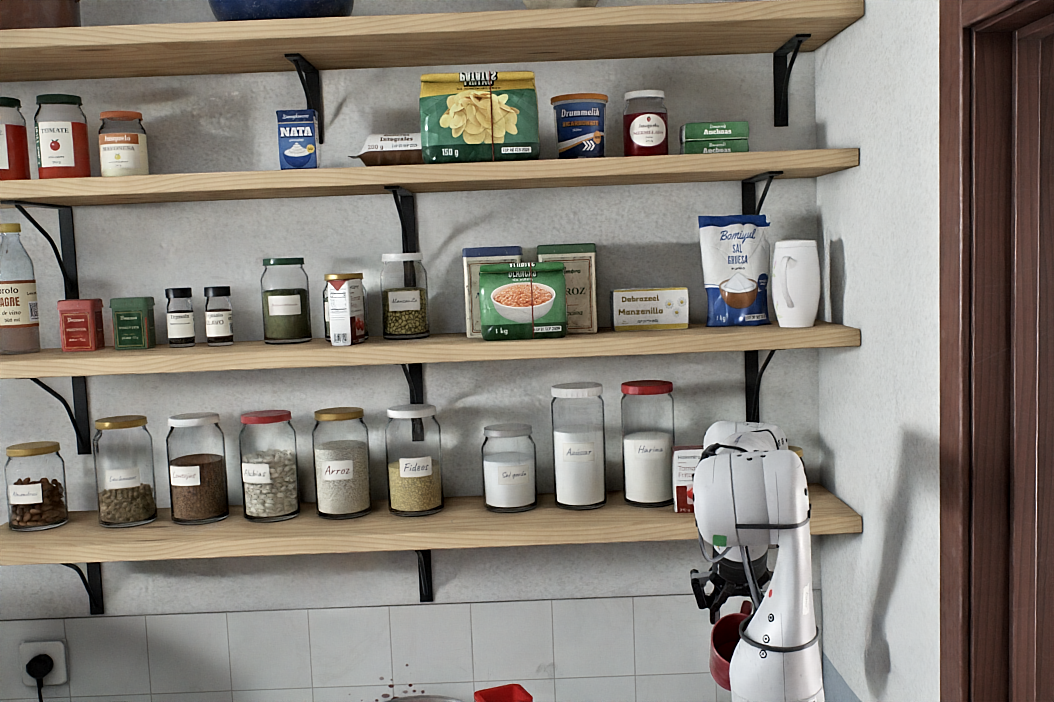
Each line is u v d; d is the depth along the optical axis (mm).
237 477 1911
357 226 1869
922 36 1349
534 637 1934
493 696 1589
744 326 1773
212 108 1849
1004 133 1205
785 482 992
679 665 1940
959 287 1230
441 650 1935
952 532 1278
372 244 1872
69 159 1712
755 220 1786
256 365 1641
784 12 1563
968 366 1236
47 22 1636
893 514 1528
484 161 1626
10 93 1845
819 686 1037
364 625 1930
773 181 1864
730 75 1846
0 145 1708
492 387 1897
